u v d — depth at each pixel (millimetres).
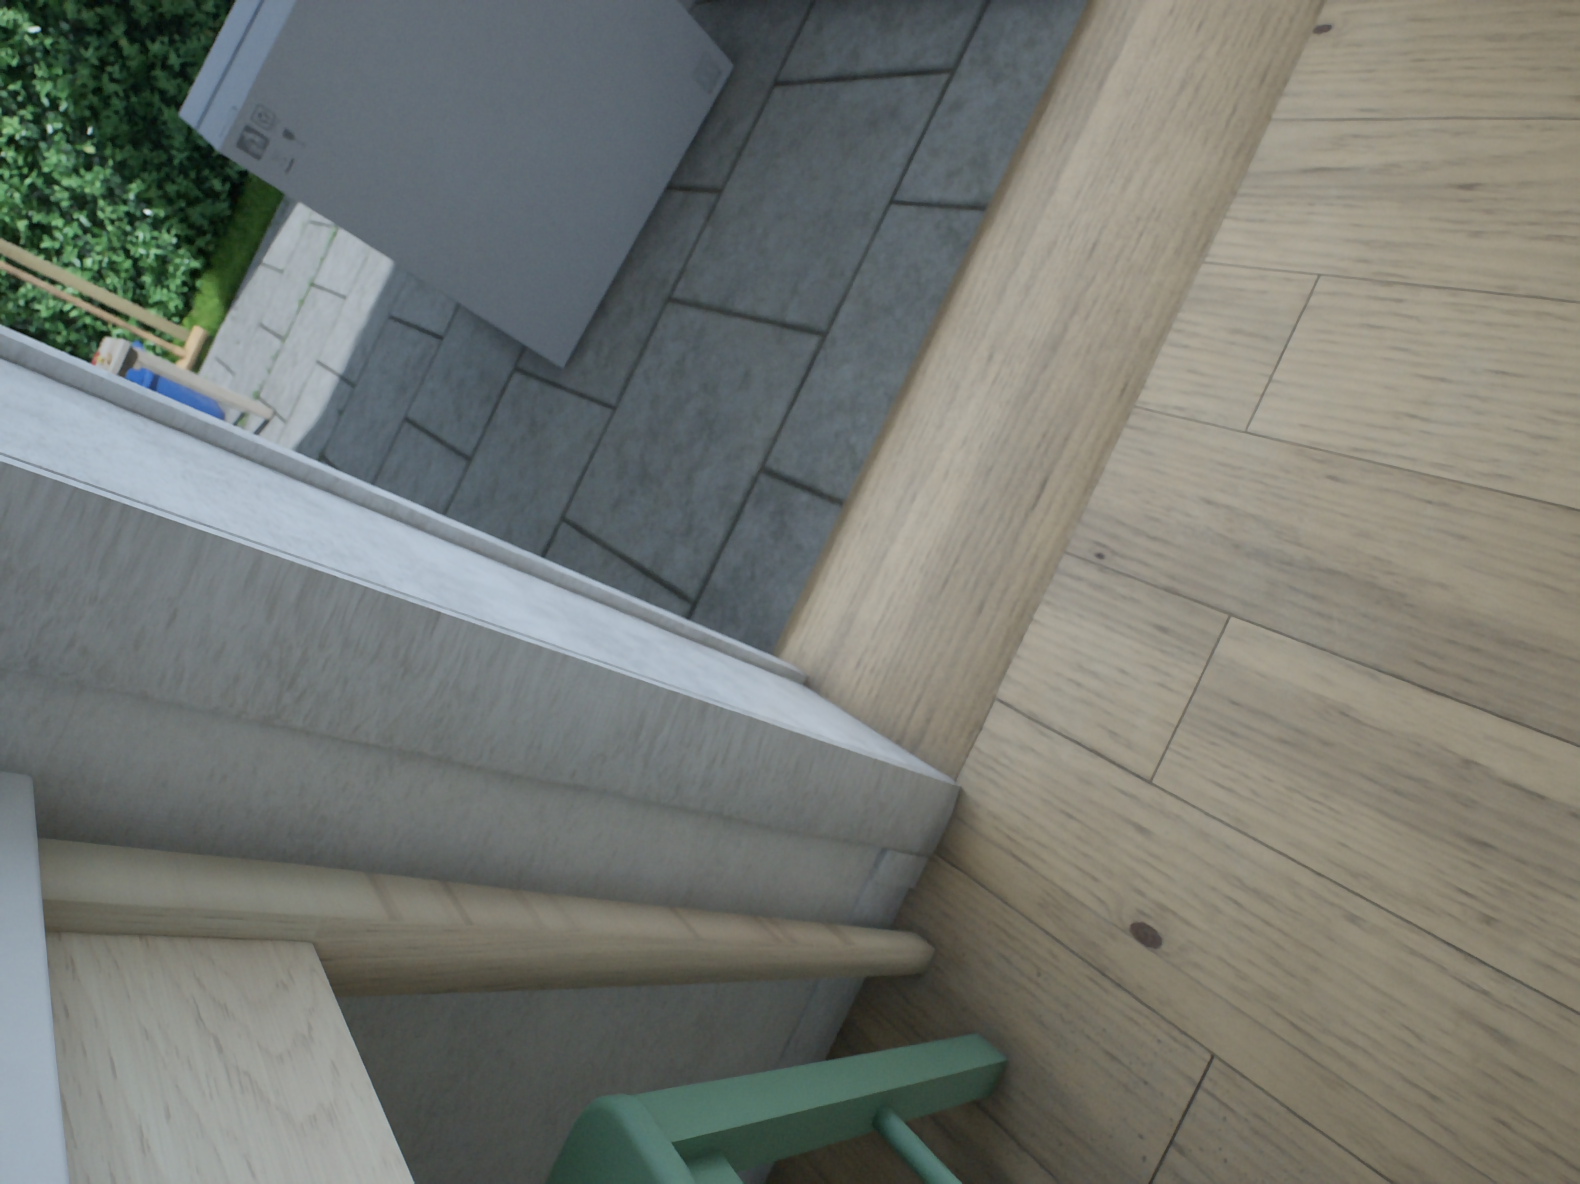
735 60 1587
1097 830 784
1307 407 779
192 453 502
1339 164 828
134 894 348
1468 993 595
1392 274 768
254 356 3037
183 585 369
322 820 457
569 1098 655
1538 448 663
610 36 1434
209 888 376
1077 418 909
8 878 294
